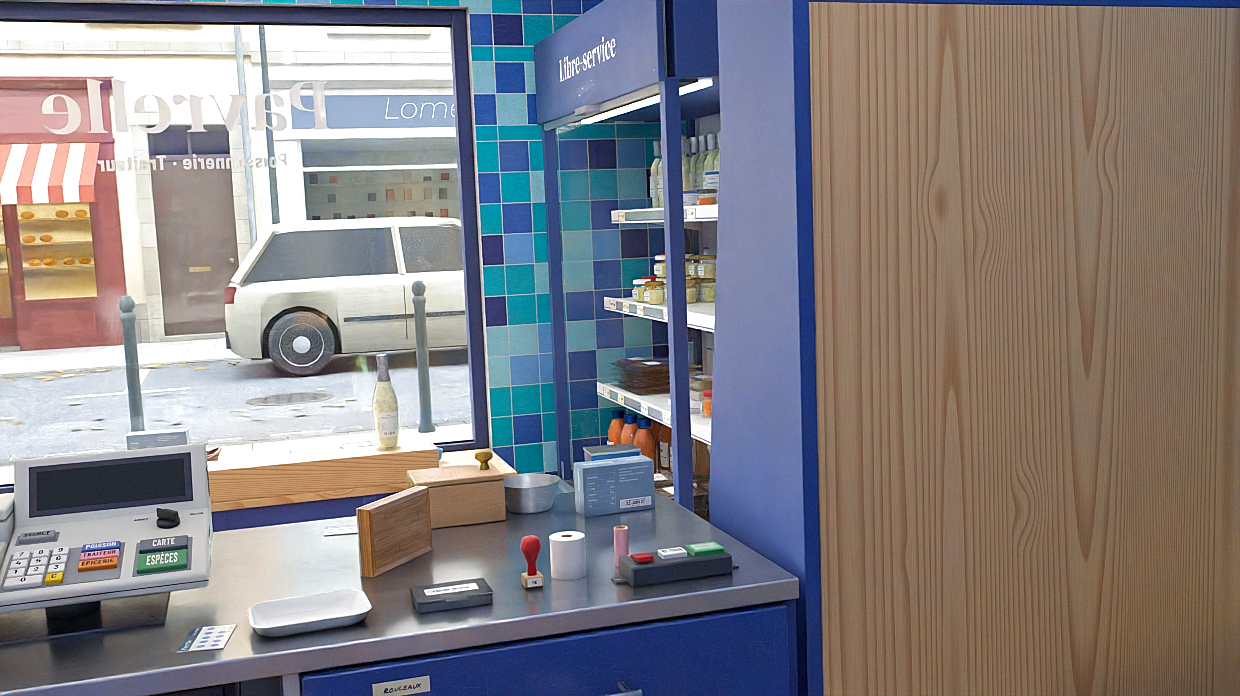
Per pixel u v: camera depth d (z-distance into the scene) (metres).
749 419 1.813
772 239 1.687
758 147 1.710
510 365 4.205
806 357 1.634
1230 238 1.836
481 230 4.127
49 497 1.625
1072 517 1.796
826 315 1.637
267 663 1.418
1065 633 1.813
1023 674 1.796
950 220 1.682
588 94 3.458
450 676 1.483
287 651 1.426
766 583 1.613
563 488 3.990
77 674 1.378
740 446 1.854
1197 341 1.836
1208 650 1.901
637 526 1.930
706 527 1.907
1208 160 1.808
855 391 1.662
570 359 4.270
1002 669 1.784
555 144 4.055
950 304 1.695
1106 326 1.781
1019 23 1.685
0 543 1.548
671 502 2.083
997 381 1.732
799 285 1.620
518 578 1.675
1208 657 1.903
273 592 1.658
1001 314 1.723
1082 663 1.828
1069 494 1.790
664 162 2.930
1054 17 1.702
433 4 4.003
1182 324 1.824
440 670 1.478
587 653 1.536
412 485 1.967
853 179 1.629
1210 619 1.897
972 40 1.665
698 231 4.243
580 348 4.278
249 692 2.008
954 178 1.677
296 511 3.653
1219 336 1.848
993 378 1.729
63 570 1.490
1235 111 1.815
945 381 1.705
